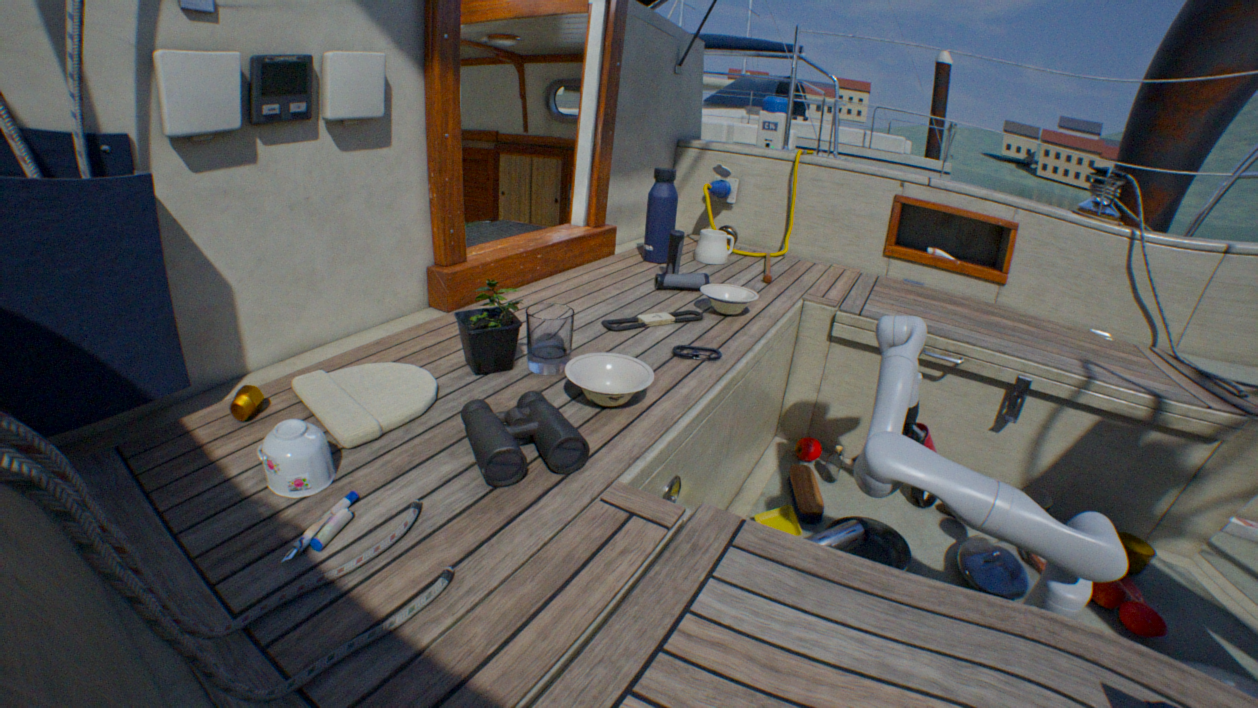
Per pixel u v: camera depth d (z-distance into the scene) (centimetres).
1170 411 95.0
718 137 438.0
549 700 37.3
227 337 77.1
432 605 45.1
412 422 73.2
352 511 55.2
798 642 43.8
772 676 40.3
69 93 47.3
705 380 92.1
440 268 112.2
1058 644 40.1
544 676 40.1
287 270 84.9
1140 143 198.5
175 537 45.4
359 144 90.7
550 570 51.1
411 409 72.9
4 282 43.7
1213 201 136.2
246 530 49.1
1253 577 99.1
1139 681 37.3
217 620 37.6
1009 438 120.1
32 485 18.2
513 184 264.6
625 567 52.2
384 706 34.2
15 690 18.4
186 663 34.1
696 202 200.2
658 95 178.4
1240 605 91.9
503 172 265.5
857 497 128.8
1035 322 139.1
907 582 50.2
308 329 91.5
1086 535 66.1
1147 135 195.5
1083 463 110.1
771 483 133.6
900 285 160.7
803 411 148.3
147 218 53.4
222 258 73.3
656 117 181.2
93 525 20.1
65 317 47.8
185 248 67.1
